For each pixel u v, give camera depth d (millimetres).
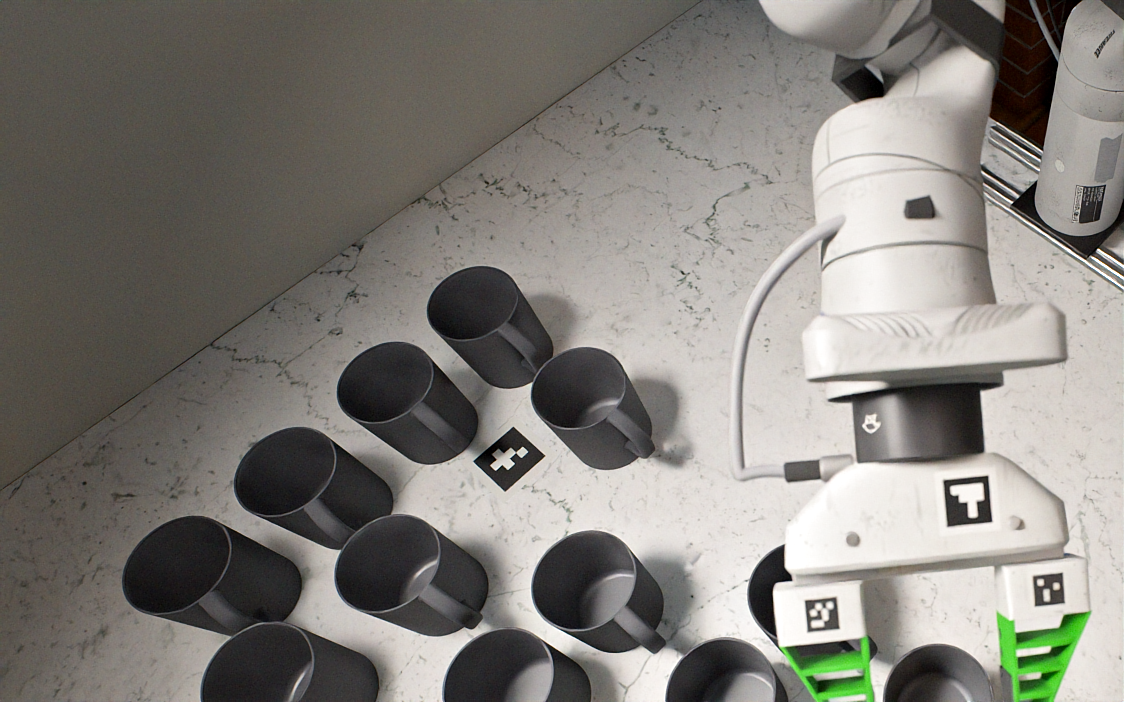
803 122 936
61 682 693
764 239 872
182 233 746
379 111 810
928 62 333
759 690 681
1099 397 794
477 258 864
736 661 668
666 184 902
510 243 872
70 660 700
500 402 796
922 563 335
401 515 657
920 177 296
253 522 749
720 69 970
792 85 959
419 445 734
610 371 744
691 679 641
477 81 865
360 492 706
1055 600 335
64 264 694
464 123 883
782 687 653
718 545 738
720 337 824
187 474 768
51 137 638
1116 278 831
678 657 698
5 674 696
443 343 823
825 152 307
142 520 750
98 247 705
